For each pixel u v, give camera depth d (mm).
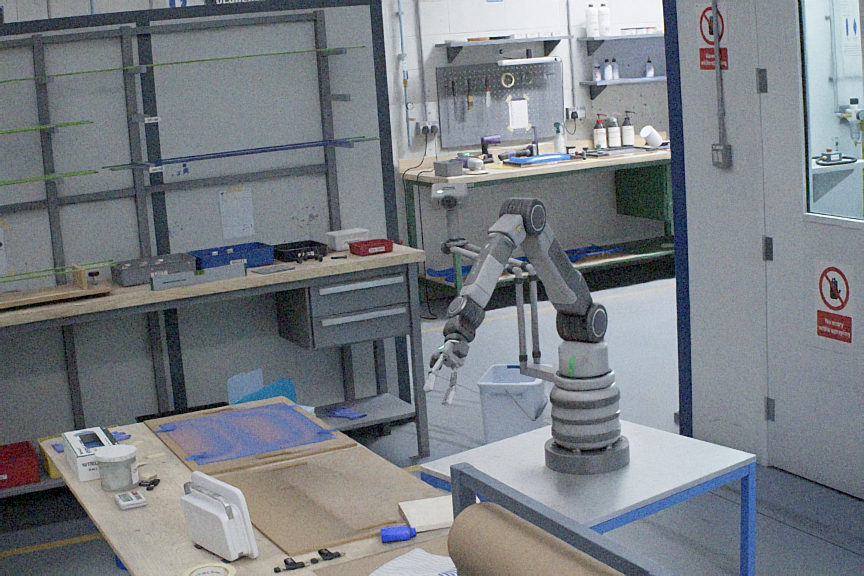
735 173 5075
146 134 5430
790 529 4481
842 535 4372
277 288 5244
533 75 9136
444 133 8891
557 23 9187
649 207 9148
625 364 6929
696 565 4263
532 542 1829
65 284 5088
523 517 1849
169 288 5040
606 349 3016
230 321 5719
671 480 2907
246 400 4473
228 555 2665
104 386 5504
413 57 8730
